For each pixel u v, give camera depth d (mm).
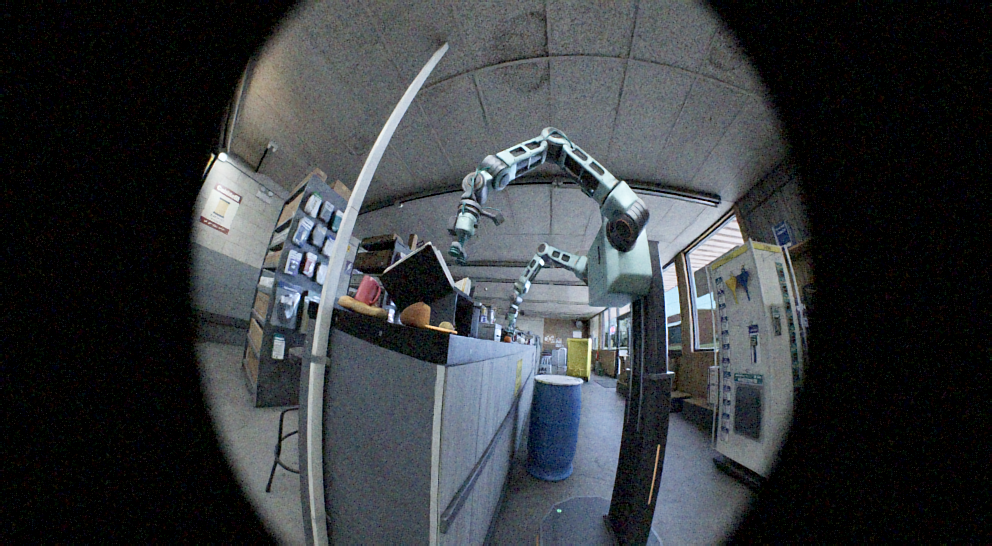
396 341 374
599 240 683
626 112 1137
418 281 794
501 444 847
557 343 11721
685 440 1295
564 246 3501
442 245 4075
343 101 1120
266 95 751
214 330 1008
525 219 2908
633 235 484
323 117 1201
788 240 649
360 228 3521
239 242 1386
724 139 887
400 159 1904
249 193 1444
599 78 972
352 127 1402
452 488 323
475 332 1225
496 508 763
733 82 521
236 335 1334
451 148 1796
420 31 772
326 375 415
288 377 1094
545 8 650
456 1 633
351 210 507
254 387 828
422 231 3554
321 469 325
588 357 5852
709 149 1045
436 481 281
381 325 395
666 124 1072
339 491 309
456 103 1327
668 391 467
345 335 426
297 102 956
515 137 1629
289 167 1670
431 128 1555
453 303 823
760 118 558
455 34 821
